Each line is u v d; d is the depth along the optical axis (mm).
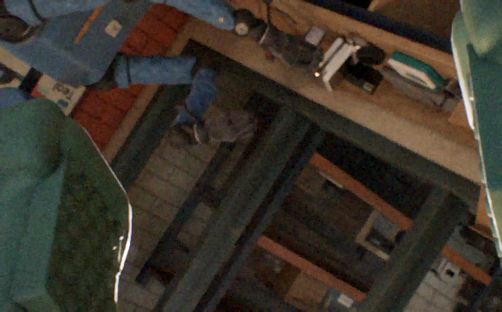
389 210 3706
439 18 2307
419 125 2409
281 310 4286
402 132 2438
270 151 2787
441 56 1926
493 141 114
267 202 3326
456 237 4884
